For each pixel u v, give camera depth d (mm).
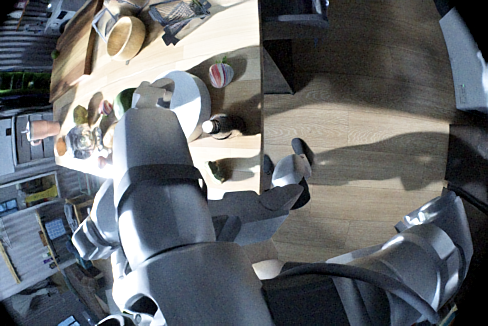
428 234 65
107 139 431
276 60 548
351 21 867
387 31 777
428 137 801
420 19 608
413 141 859
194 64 357
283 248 1326
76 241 216
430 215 88
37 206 1455
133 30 349
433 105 742
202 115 334
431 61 672
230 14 309
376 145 976
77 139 426
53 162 1710
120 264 321
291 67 949
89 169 585
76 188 2063
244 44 313
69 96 607
